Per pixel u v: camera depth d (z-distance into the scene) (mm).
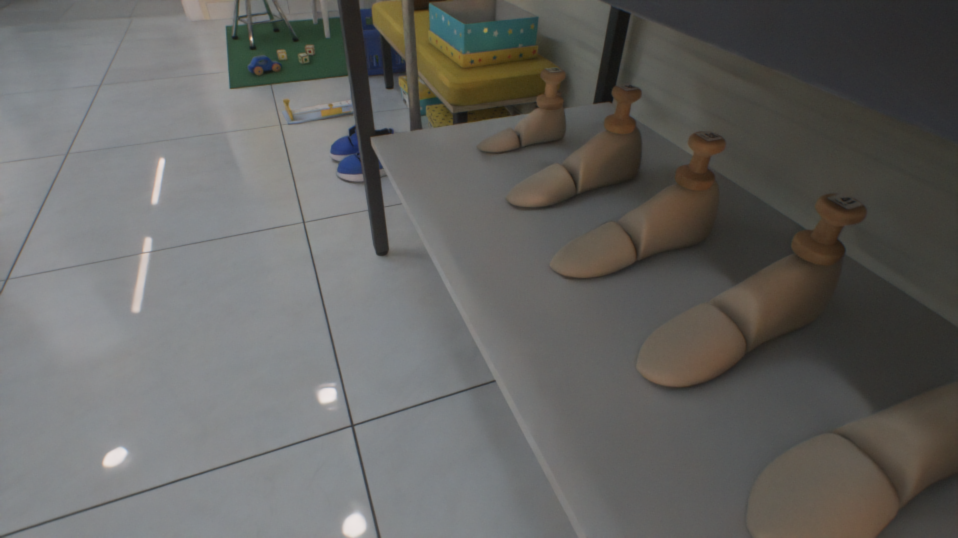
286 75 1957
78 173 1362
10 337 906
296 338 914
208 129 1585
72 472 713
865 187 651
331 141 1532
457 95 1145
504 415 796
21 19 2553
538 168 833
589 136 931
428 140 907
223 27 2490
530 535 657
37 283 1018
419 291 1016
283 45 2256
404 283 1034
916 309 586
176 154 1453
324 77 1949
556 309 576
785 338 547
